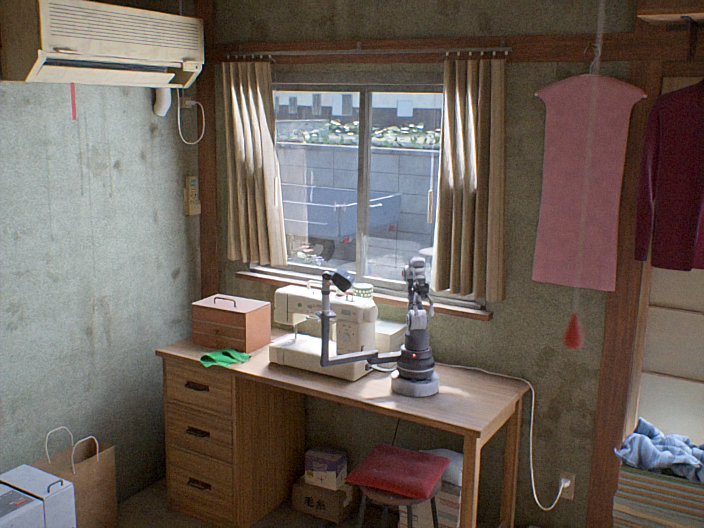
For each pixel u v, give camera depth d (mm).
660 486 2352
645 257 2400
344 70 2949
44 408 2840
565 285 2564
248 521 3028
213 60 3255
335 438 3288
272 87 3203
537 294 2702
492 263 2692
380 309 3054
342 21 2916
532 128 2608
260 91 3041
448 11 2690
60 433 2920
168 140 3226
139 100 3057
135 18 2715
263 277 3276
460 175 2703
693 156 2286
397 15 2794
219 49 3228
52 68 2498
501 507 2835
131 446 3263
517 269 2725
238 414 2879
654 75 2370
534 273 2626
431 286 2892
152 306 3267
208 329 3019
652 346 2569
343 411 3240
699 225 2339
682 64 2329
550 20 2515
